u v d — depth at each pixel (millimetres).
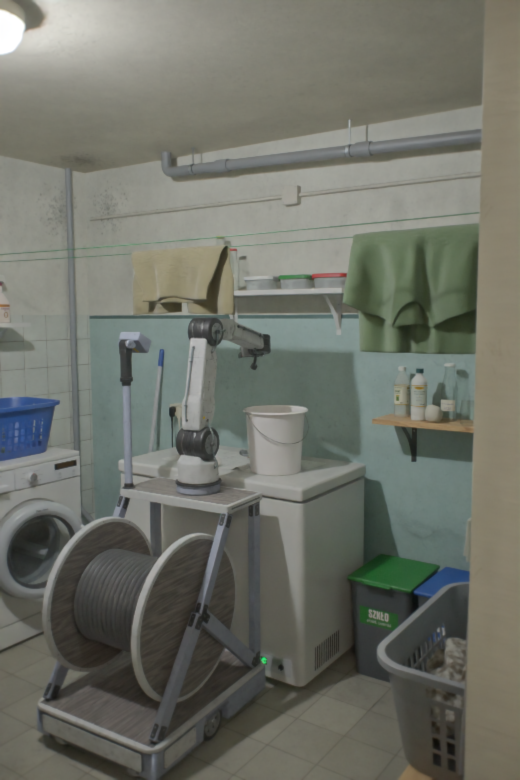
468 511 3039
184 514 3085
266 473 2946
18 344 3864
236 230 3599
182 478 2707
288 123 3115
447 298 2166
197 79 2530
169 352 3928
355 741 2530
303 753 2462
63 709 2463
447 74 2488
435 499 3119
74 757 2445
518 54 842
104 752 2333
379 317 2355
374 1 1906
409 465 3175
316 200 3324
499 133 862
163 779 2327
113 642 2475
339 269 3288
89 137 3345
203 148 3575
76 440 4190
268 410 3143
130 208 4000
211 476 2706
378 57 2321
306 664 2830
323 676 2986
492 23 856
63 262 4091
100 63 2365
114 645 2506
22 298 3875
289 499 2763
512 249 865
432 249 2194
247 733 2581
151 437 3908
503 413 889
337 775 2343
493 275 881
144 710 2455
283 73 2471
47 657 3162
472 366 2974
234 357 3676
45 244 3981
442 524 3111
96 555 2619
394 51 2269
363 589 2936
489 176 873
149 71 2445
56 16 1993
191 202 3748
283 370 3511
